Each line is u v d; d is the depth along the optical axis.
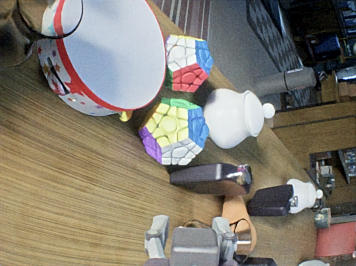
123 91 0.296
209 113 0.470
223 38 2.558
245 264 0.455
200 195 0.472
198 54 0.379
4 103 0.233
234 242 0.213
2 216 0.216
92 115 0.317
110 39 0.288
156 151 0.361
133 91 0.308
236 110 0.462
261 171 0.709
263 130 0.756
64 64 0.249
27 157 0.247
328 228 1.255
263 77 2.972
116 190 0.331
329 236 1.231
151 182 0.381
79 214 0.285
